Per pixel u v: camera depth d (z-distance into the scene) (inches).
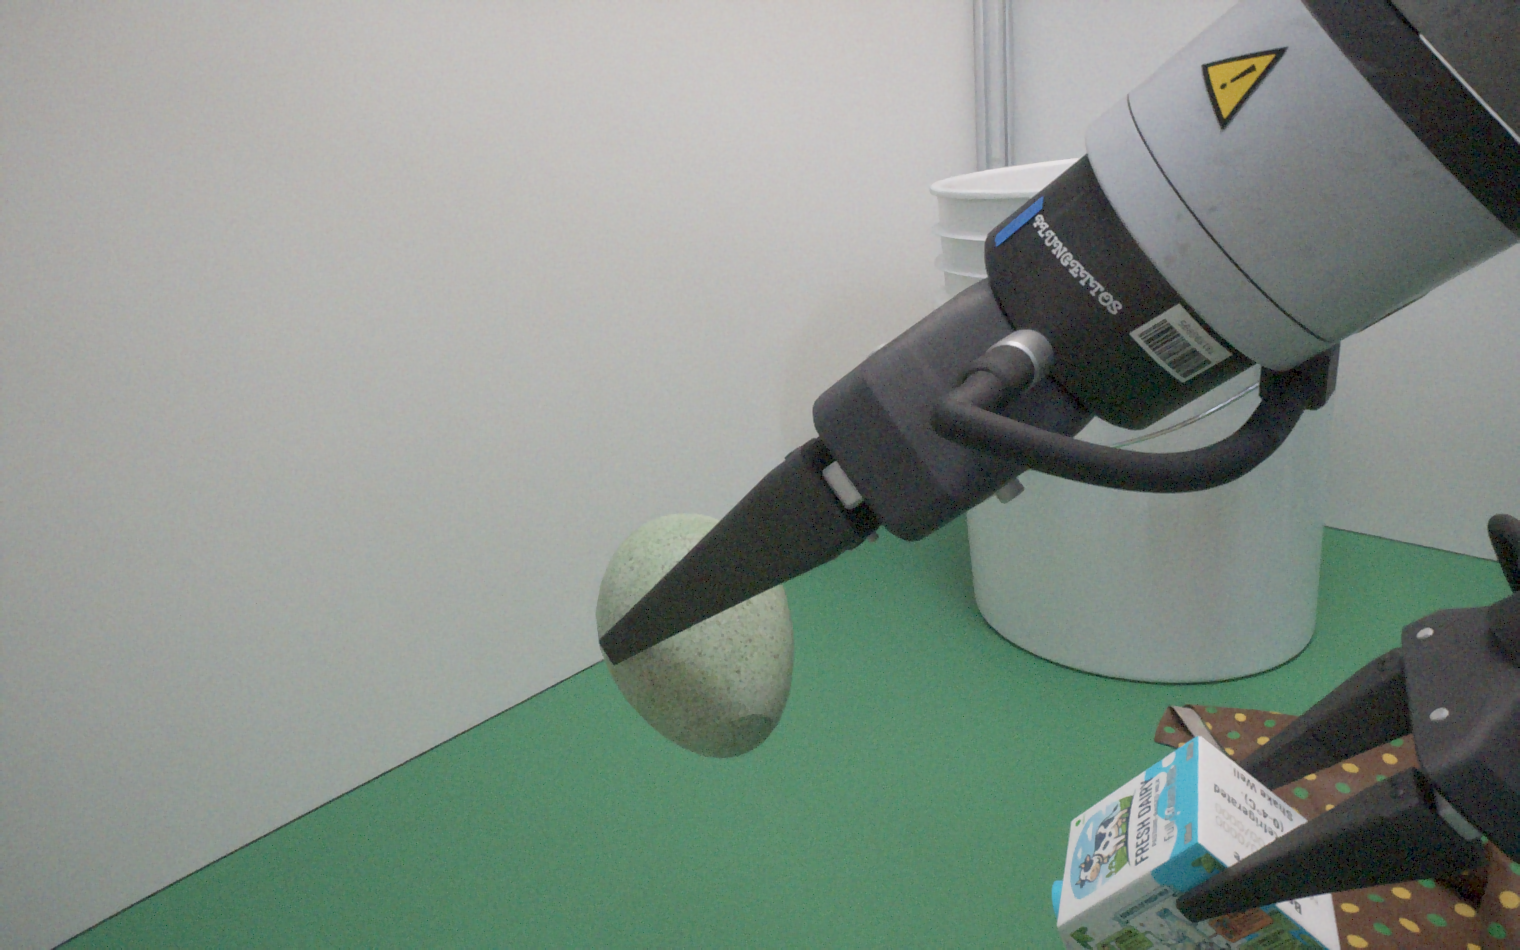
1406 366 35.94
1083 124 42.40
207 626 25.95
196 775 26.24
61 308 23.14
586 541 33.38
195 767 26.20
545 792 27.92
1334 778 24.21
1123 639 29.90
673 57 33.47
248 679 26.78
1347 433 37.80
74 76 22.84
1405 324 35.67
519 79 29.86
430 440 29.29
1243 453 7.22
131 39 23.45
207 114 24.60
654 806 26.85
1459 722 13.32
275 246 25.92
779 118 36.95
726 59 34.97
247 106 25.15
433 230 28.62
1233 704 28.82
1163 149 7.29
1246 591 29.10
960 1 43.03
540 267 31.02
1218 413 27.48
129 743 25.14
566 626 33.26
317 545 27.52
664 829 25.96
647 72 32.84
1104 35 40.95
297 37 25.73
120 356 23.99
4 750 23.54
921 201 42.97
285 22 25.51
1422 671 14.86
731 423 37.14
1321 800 23.78
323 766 28.40
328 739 28.40
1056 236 8.01
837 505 8.34
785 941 22.16
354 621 28.46
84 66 22.94
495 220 29.84
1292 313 7.21
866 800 26.24
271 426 26.37
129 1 23.35
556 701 32.27
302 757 27.98
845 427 8.08
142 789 25.46
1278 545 29.05
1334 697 16.86
